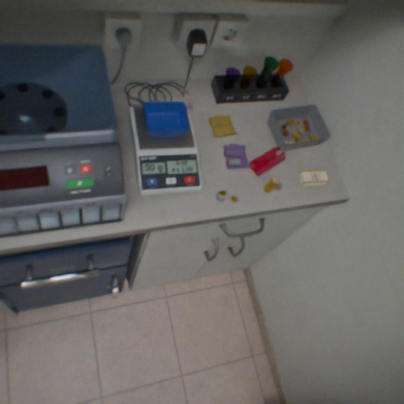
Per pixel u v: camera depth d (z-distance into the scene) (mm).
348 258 1162
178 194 994
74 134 728
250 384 1700
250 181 1063
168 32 990
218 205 1008
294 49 1165
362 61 1015
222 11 948
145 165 958
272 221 1214
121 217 895
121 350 1636
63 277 1058
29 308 1546
